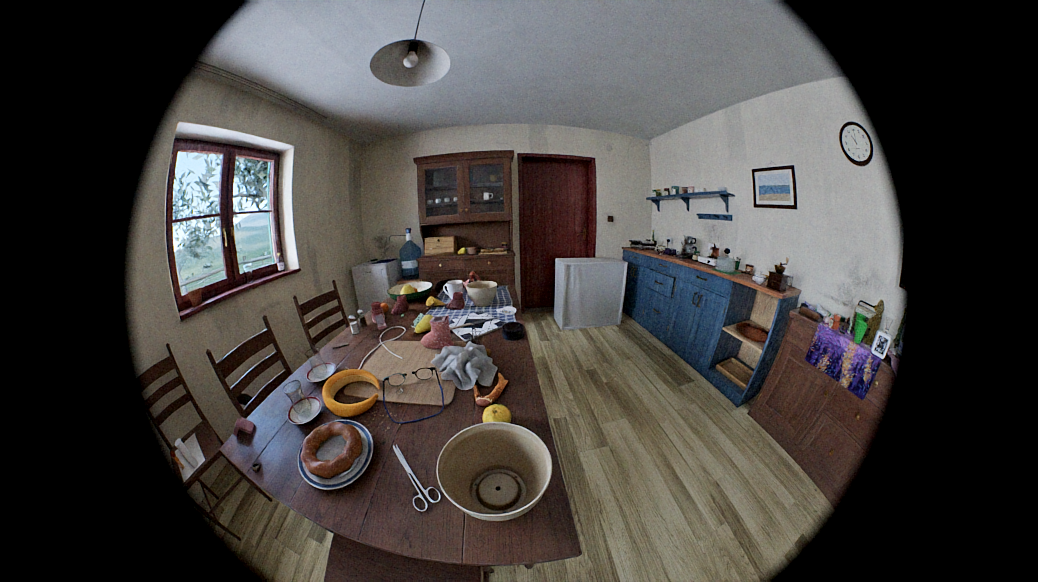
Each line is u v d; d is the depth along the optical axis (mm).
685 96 1159
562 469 882
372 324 911
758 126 799
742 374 1115
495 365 648
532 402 493
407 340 786
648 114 1685
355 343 734
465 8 562
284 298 1206
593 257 2792
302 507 137
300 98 826
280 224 1257
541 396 512
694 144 1629
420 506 228
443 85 1349
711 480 566
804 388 451
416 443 360
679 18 394
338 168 1803
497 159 2150
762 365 848
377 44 676
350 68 796
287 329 1210
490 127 2266
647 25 551
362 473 261
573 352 1984
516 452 317
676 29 489
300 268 1384
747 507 301
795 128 457
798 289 740
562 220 2793
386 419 410
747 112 841
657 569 257
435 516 215
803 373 487
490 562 148
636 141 2389
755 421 759
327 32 389
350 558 164
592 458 924
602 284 2344
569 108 1846
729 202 1385
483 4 547
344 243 2087
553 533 194
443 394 511
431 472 299
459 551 161
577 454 964
